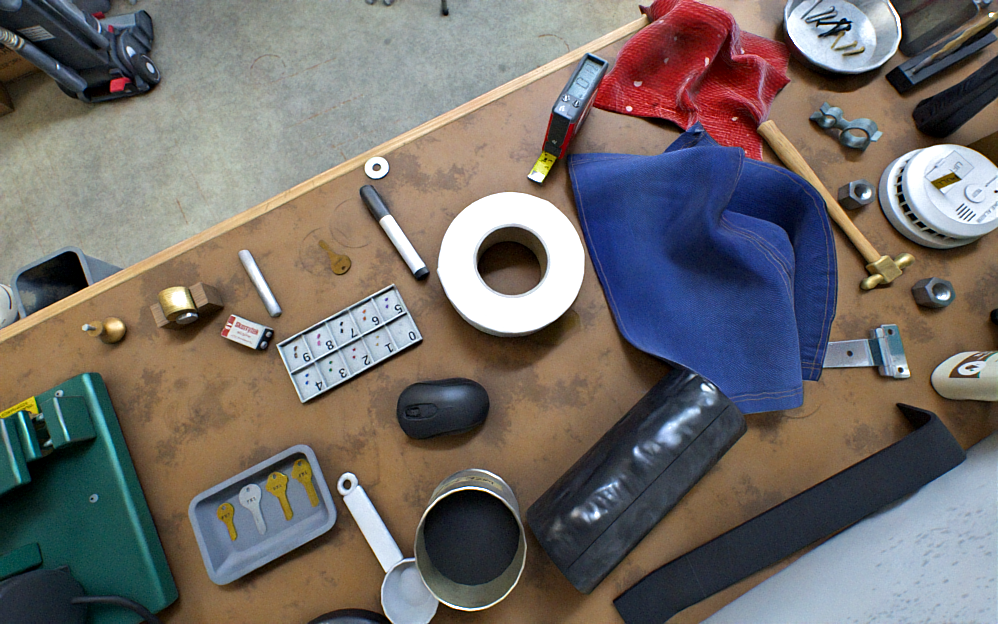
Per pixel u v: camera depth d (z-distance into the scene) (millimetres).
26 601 327
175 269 471
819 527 383
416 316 458
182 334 456
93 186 1468
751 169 459
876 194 483
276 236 478
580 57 522
